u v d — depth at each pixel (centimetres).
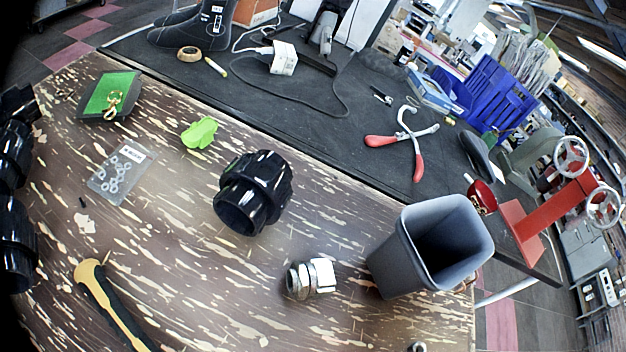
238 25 83.3
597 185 46.4
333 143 60.1
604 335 154.4
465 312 42.9
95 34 146.3
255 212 29.9
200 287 27.8
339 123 66.6
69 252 19.5
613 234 214.4
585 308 190.5
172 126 41.2
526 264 66.9
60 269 17.4
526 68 94.5
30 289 12.6
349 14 110.2
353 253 42.0
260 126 53.1
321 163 52.5
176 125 41.8
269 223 35.2
